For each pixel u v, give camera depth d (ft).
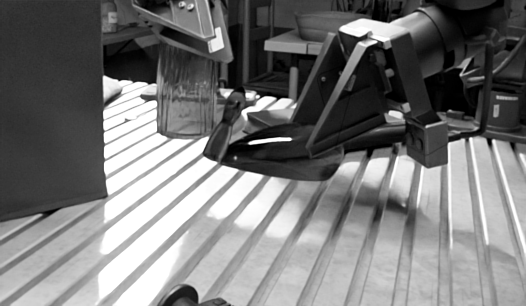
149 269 1.420
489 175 2.208
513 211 1.887
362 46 1.514
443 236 1.765
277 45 5.776
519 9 2.467
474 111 10.929
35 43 1.557
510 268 1.504
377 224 1.827
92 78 1.694
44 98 1.609
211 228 1.653
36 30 1.547
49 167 1.676
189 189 1.957
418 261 1.520
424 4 1.643
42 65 1.586
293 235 1.677
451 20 1.596
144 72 8.074
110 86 3.063
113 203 1.789
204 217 1.723
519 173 2.247
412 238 1.742
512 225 1.866
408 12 7.332
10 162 1.597
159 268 1.424
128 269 1.412
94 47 1.674
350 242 1.609
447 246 1.701
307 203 1.862
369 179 2.103
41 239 1.543
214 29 1.800
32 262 1.420
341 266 1.476
